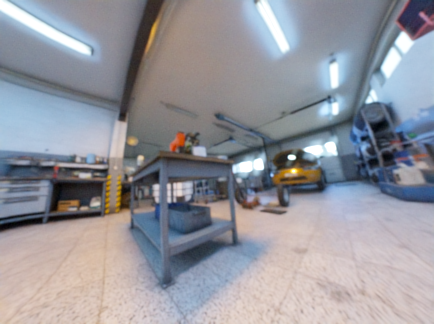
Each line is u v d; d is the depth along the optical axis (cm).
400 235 76.8
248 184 1034.4
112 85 286.9
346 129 607.5
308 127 668.0
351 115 545.1
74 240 113.7
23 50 180.1
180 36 204.4
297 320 37.9
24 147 200.2
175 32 196.6
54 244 102.3
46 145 223.2
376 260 58.9
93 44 187.3
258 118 536.4
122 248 104.7
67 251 90.6
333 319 36.5
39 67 205.7
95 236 129.6
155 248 107.3
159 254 96.5
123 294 52.8
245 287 58.1
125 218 227.0
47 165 210.0
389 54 213.0
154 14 130.7
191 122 525.1
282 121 578.7
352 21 182.5
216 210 270.7
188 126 557.9
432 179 138.4
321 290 48.5
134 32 159.4
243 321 40.0
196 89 343.0
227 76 307.3
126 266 77.4
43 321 42.8
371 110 267.6
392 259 57.8
